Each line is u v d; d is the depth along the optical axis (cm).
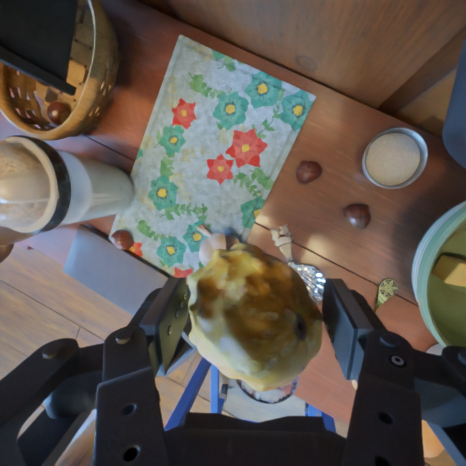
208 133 35.4
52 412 7.7
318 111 32.8
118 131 38.1
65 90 22.9
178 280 11.8
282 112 33.2
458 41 17.7
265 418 127.6
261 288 10.7
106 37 31.7
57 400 7.5
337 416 39.5
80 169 29.8
